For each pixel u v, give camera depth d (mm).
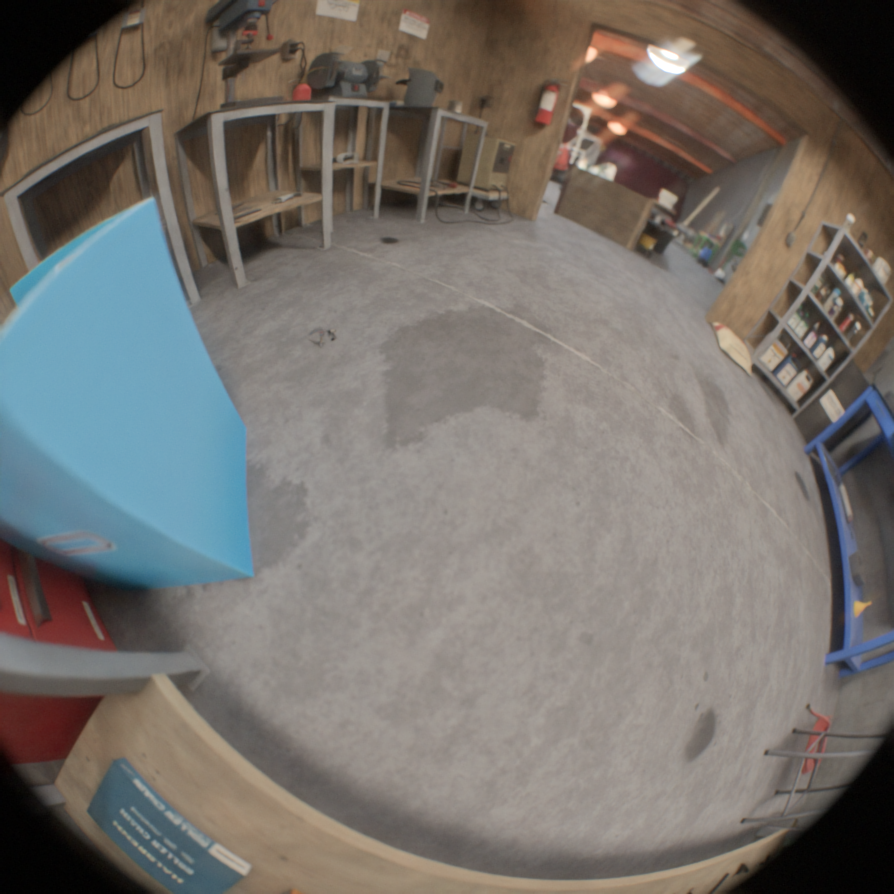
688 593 591
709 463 881
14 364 57
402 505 644
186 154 627
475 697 439
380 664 457
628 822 210
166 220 609
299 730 349
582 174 2363
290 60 543
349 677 432
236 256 926
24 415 72
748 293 1486
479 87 1461
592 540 656
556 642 514
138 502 218
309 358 847
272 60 484
